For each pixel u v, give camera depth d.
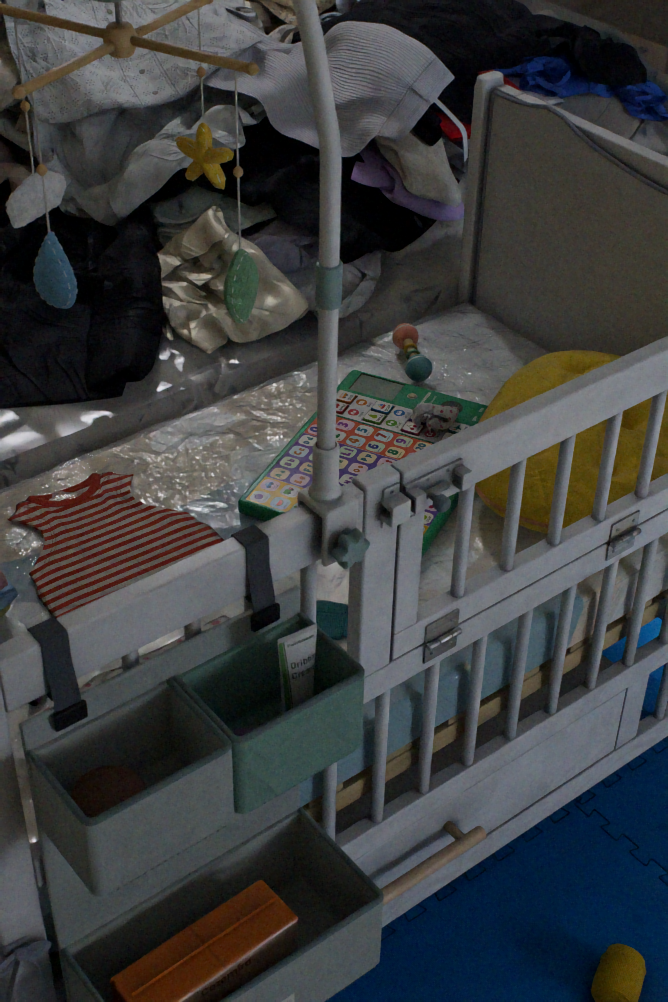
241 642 1.339
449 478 1.426
